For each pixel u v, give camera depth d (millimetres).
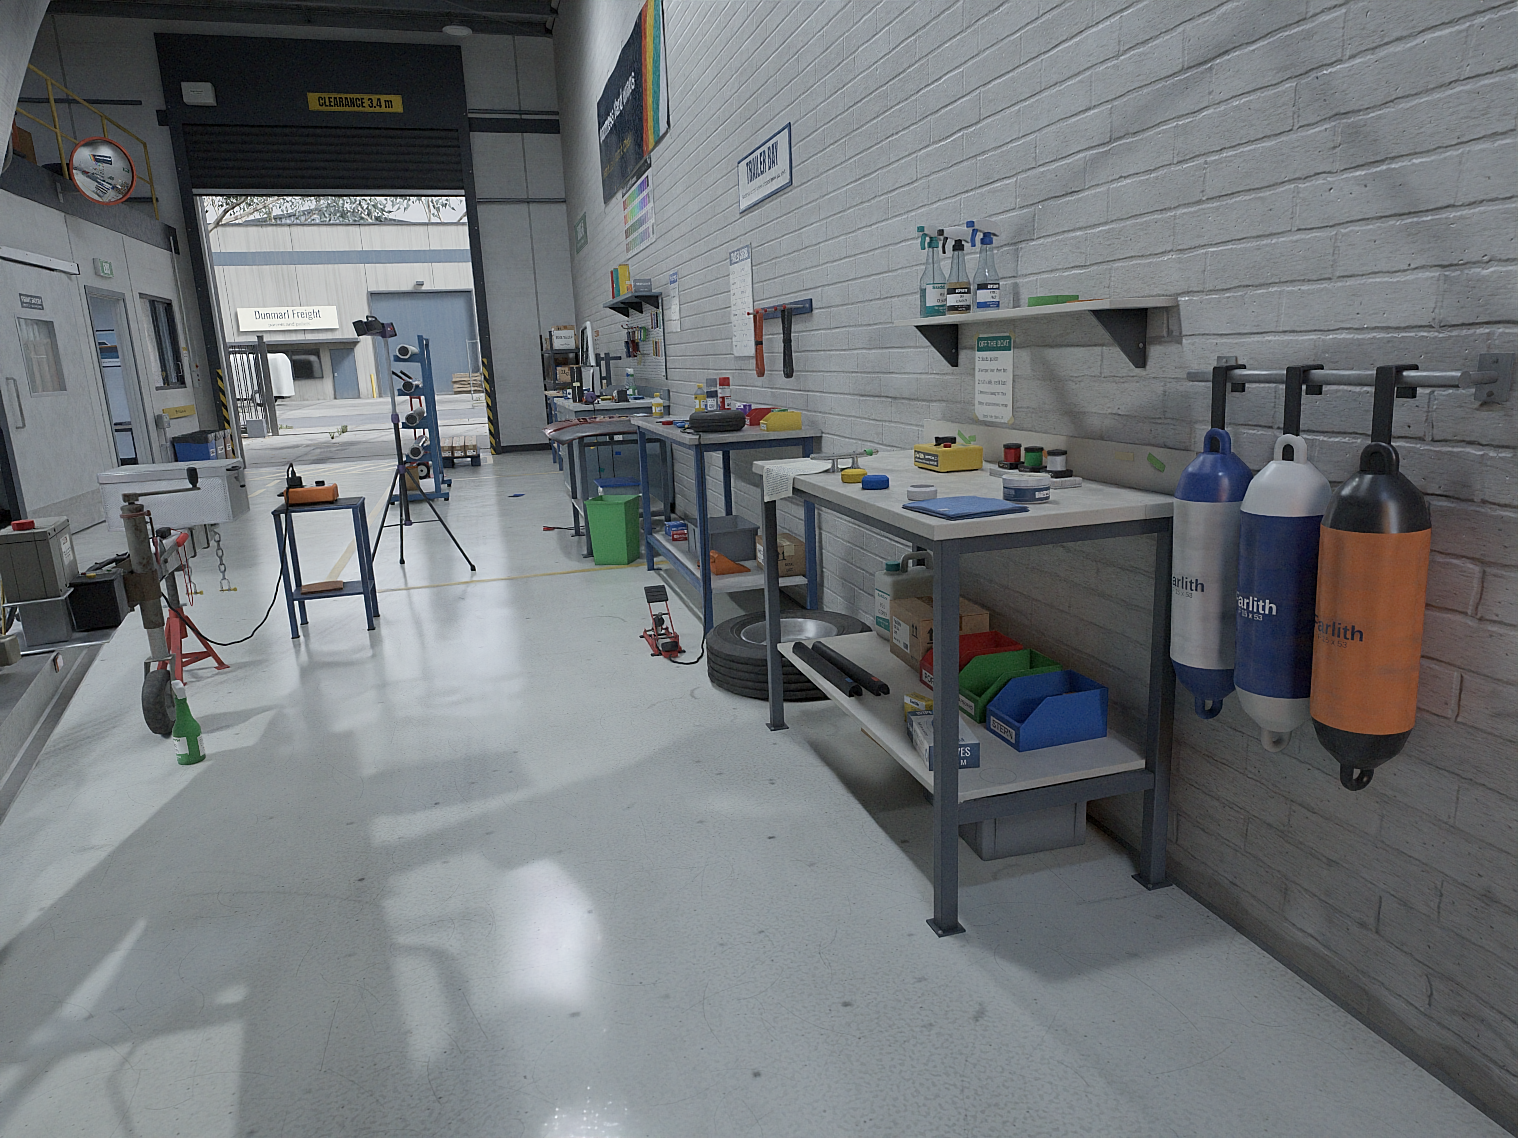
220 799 2870
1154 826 2174
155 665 4234
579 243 12040
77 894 2373
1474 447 1454
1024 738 2241
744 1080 1674
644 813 2669
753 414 4549
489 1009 1886
